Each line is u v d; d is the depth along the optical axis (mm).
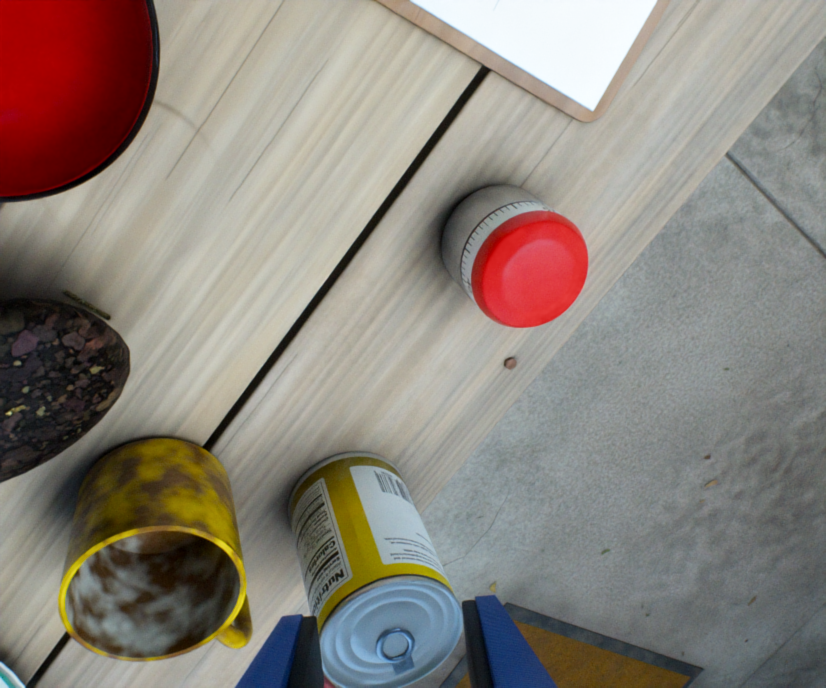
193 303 392
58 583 446
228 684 520
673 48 402
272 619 504
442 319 437
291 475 457
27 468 342
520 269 364
